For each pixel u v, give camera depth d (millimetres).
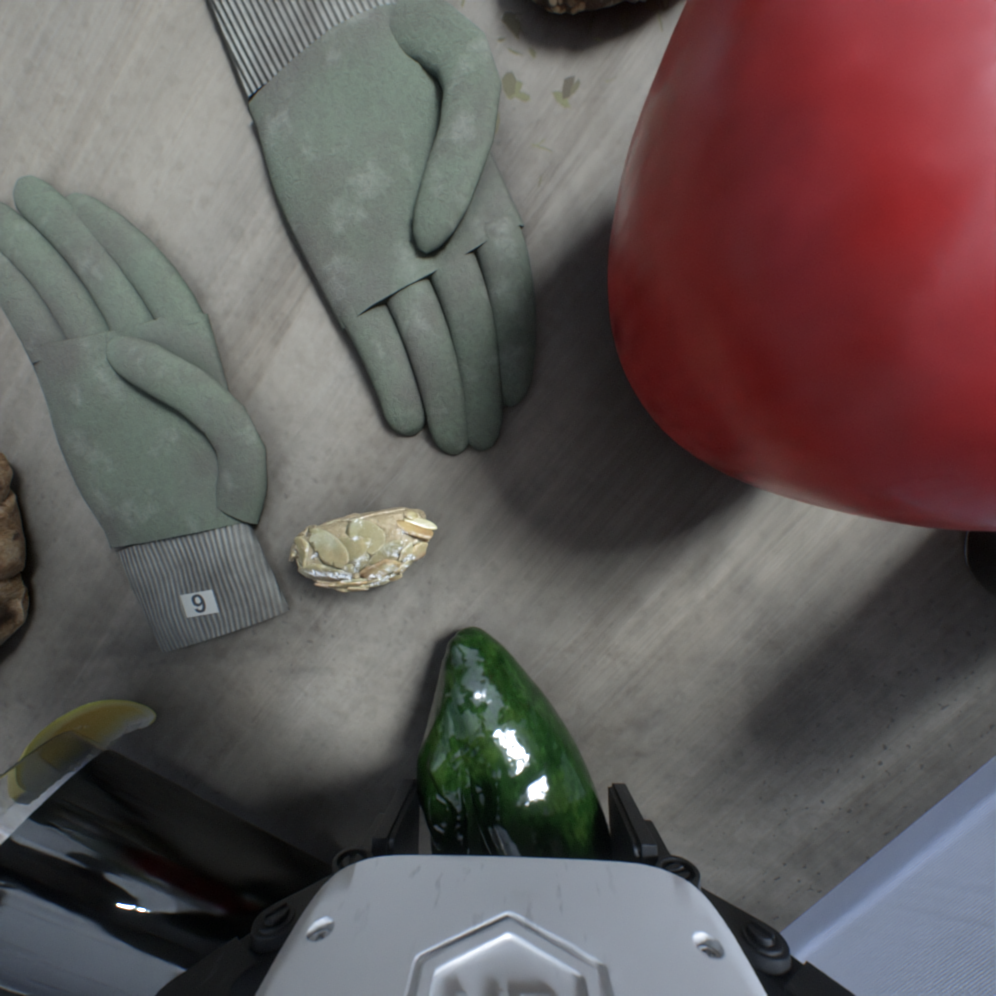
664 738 189
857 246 55
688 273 74
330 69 145
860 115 51
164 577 183
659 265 81
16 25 159
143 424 169
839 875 195
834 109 53
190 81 159
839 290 58
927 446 63
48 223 159
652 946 80
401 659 191
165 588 183
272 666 195
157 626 187
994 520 72
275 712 199
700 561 176
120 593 194
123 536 180
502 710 150
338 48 143
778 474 89
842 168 54
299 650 193
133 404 168
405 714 195
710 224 67
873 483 74
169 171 164
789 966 98
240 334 172
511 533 178
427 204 144
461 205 144
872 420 65
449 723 152
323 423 176
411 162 149
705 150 66
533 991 72
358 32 143
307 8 145
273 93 150
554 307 163
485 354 158
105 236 159
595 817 149
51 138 165
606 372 166
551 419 170
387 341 159
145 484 174
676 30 77
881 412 63
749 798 191
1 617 185
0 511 175
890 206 52
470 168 141
